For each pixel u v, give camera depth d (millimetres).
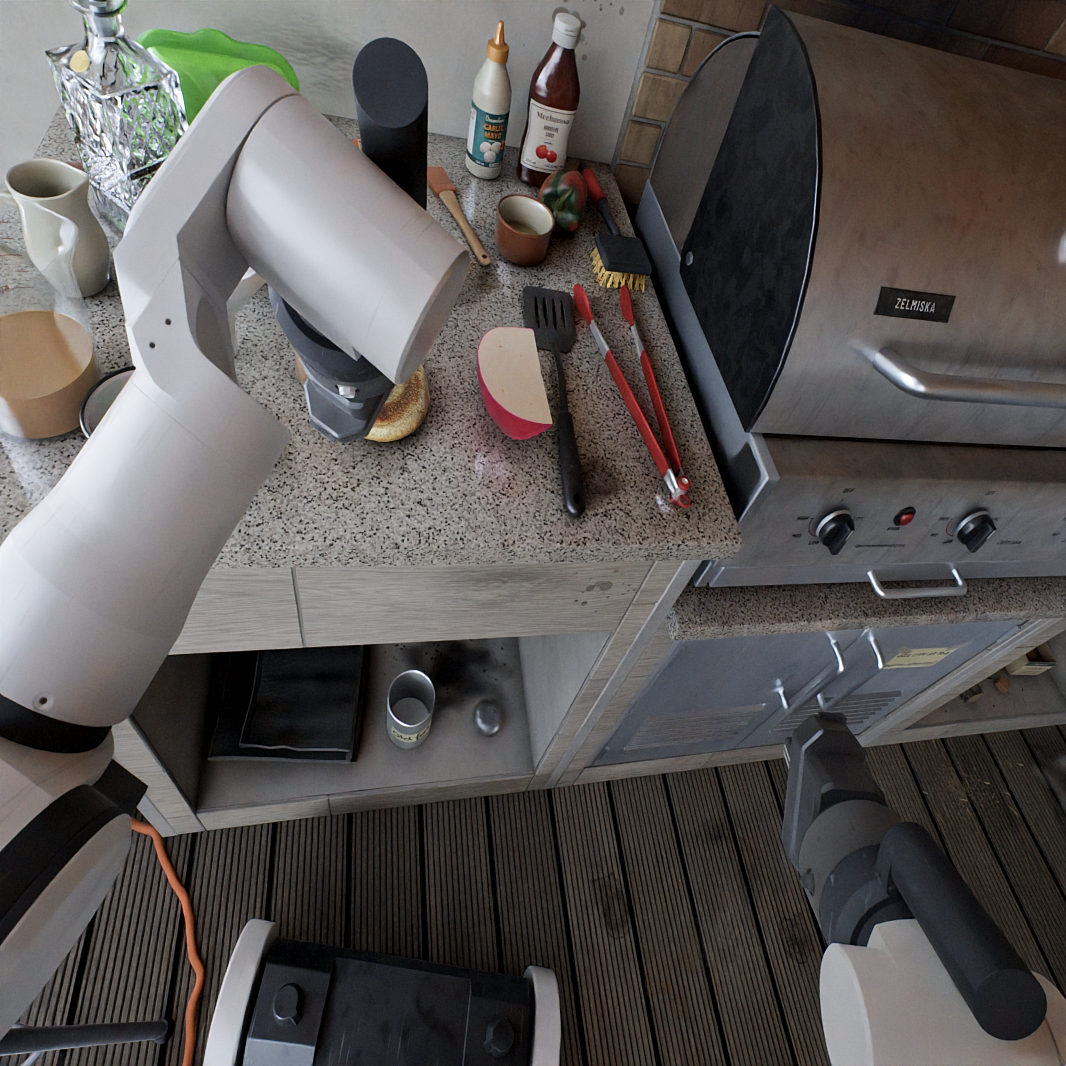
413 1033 980
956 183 687
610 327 867
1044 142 734
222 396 246
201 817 1161
